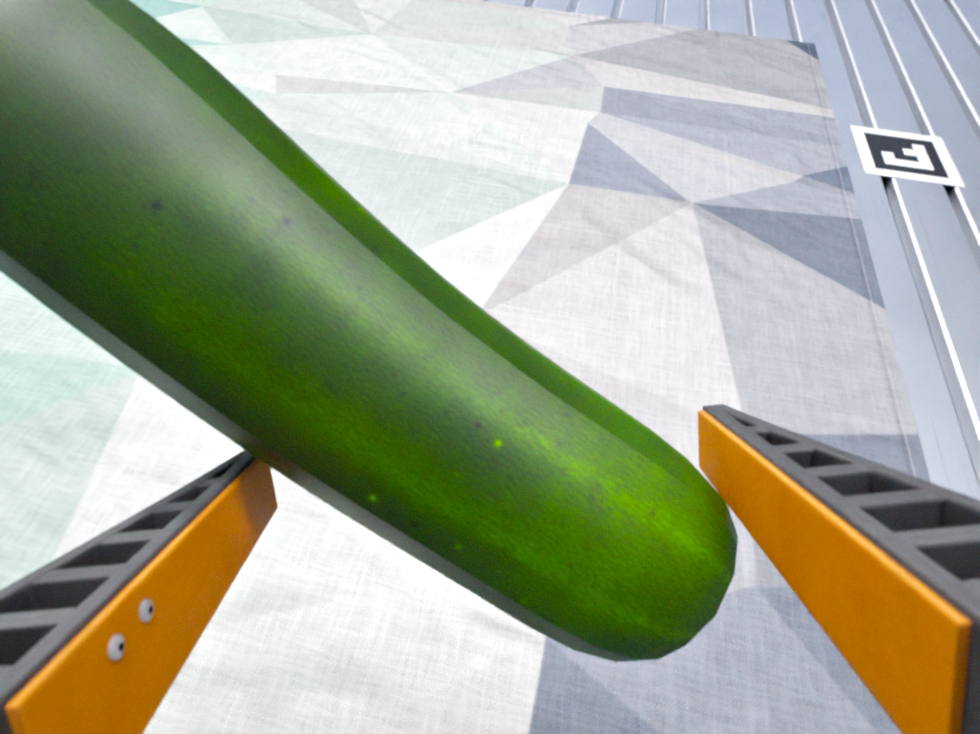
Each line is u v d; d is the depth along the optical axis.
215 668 0.254
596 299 0.397
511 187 0.471
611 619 0.095
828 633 0.076
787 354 0.373
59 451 0.315
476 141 0.510
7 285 0.388
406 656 0.259
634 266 0.419
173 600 0.082
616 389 0.352
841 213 0.464
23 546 0.283
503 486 0.093
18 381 0.342
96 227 0.084
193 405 0.098
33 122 0.081
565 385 0.103
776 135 0.531
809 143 0.525
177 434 0.324
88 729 0.064
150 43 0.089
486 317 0.105
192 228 0.086
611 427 0.100
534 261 0.419
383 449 0.093
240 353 0.090
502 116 0.536
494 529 0.094
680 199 0.468
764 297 0.404
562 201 0.462
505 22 0.657
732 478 0.104
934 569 0.060
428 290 0.100
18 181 0.082
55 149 0.082
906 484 0.078
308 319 0.090
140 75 0.086
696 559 0.095
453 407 0.093
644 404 0.346
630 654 0.099
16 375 0.344
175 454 0.316
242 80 0.560
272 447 0.096
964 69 0.627
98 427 0.325
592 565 0.093
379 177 0.473
